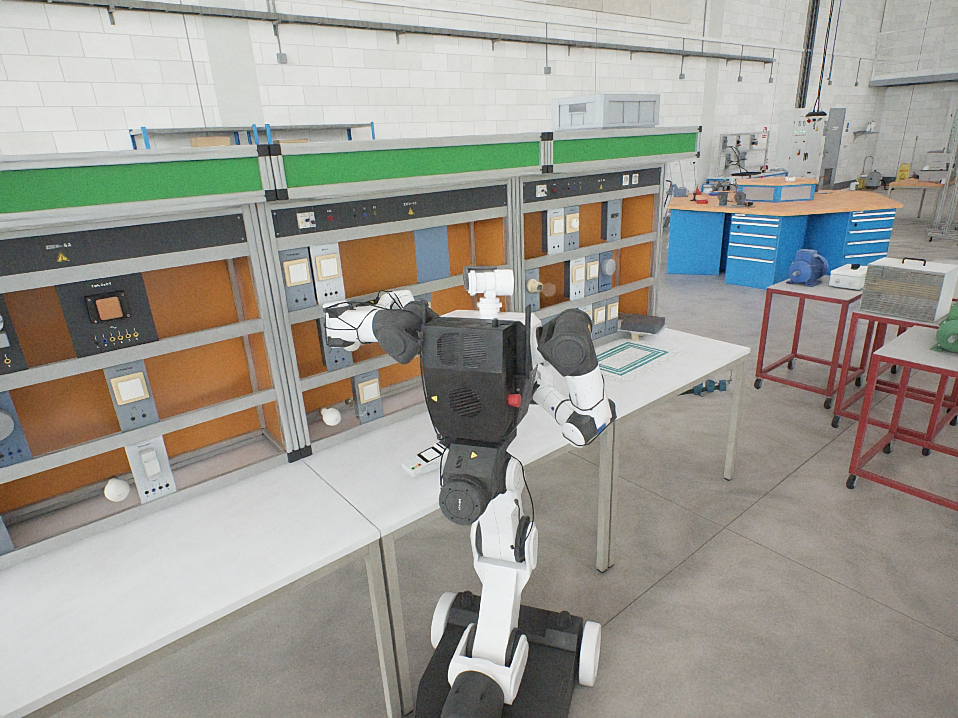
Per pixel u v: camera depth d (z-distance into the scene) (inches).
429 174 74.18
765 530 107.12
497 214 91.96
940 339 105.12
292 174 63.24
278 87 245.80
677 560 100.71
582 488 122.47
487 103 315.24
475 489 54.45
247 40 233.87
